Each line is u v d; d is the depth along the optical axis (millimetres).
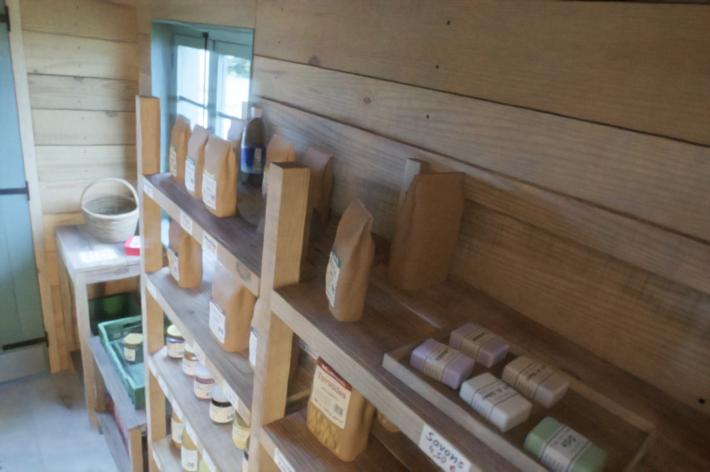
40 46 2100
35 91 2152
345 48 1139
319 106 1255
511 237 861
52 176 2327
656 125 654
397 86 1028
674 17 619
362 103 1123
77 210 2460
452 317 809
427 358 631
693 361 659
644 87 659
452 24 893
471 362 637
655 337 694
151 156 1315
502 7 809
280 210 761
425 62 956
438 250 880
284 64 1355
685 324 661
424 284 899
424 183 817
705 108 608
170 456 1653
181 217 1105
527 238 836
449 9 893
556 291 807
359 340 704
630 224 671
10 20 1996
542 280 825
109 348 1994
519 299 866
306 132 1261
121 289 2775
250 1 1449
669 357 683
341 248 728
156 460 1656
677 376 678
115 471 2168
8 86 2078
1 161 2167
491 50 837
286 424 940
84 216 2314
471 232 929
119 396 1855
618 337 736
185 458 1544
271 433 912
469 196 883
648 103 658
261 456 966
